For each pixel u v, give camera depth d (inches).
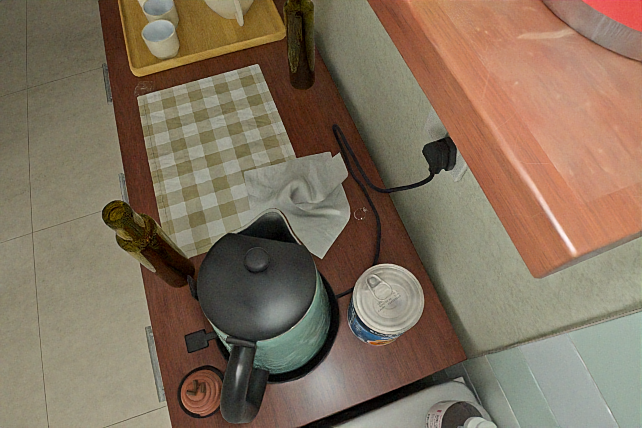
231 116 29.27
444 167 18.16
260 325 14.59
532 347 16.54
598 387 13.22
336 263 24.69
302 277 15.36
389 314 19.15
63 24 80.83
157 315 23.25
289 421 20.98
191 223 25.68
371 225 25.77
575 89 4.67
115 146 68.00
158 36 31.56
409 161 23.83
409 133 22.58
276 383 21.09
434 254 24.58
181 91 30.25
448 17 5.15
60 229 61.47
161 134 28.57
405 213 27.23
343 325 23.12
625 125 4.45
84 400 51.28
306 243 25.15
